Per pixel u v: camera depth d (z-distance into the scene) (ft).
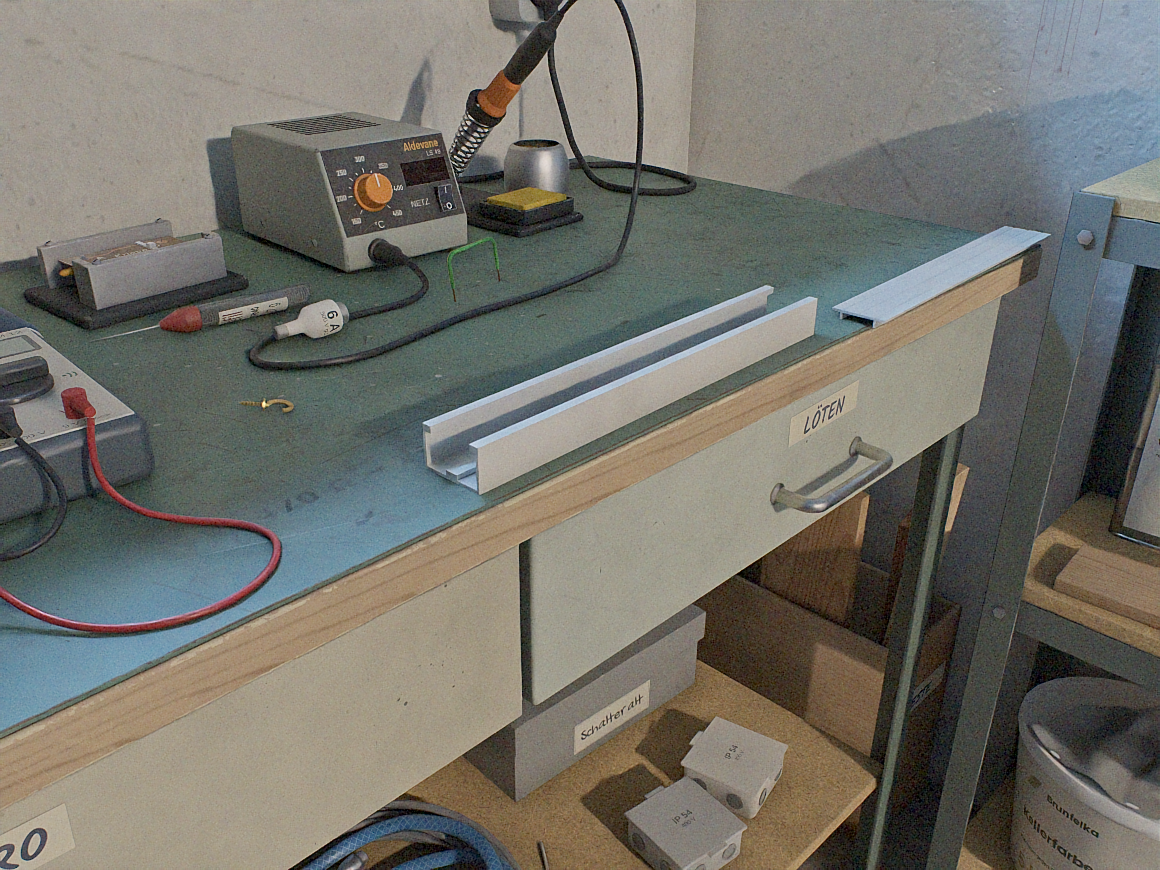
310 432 1.819
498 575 1.703
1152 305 3.348
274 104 3.067
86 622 1.300
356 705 1.560
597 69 3.964
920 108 3.724
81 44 2.640
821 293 2.523
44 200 2.695
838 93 3.929
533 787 3.694
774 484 2.284
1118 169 3.331
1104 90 3.287
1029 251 2.875
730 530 2.208
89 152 2.737
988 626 3.260
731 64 4.218
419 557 1.519
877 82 3.807
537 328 2.294
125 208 2.851
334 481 1.660
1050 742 3.451
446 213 2.746
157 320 2.327
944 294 2.554
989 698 3.342
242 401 1.881
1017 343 3.746
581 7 3.807
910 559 3.481
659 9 4.103
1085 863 3.401
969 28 3.518
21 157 2.624
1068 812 3.385
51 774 1.198
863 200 3.996
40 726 1.170
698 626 4.070
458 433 1.727
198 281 2.454
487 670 1.762
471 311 2.343
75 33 2.622
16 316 2.160
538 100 3.800
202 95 2.904
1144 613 2.957
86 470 1.580
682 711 4.083
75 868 1.293
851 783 3.745
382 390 1.985
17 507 1.528
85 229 2.792
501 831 3.538
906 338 2.470
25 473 1.519
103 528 1.528
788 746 3.912
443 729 1.727
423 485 1.650
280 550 1.463
